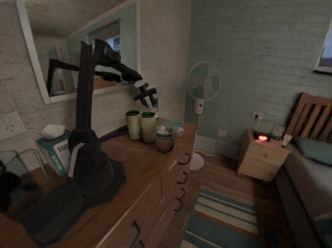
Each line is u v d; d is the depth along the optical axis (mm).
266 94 1168
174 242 721
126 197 300
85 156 278
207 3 1106
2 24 211
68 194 234
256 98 1238
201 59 1395
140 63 762
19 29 243
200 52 1368
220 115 1536
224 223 834
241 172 1253
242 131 1453
